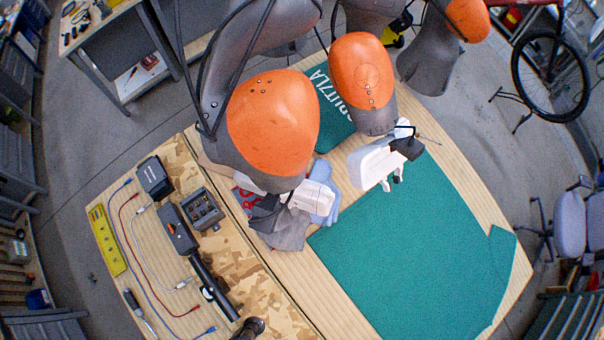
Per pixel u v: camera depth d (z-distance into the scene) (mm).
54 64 2211
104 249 708
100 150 1776
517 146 1750
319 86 855
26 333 631
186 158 795
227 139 311
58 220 1574
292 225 665
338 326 643
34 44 2092
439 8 522
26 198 1459
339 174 792
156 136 1801
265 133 288
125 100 1724
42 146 1813
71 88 2031
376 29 488
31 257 1291
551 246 1302
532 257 1416
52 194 1649
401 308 648
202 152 816
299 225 690
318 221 737
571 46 761
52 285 1381
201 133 323
